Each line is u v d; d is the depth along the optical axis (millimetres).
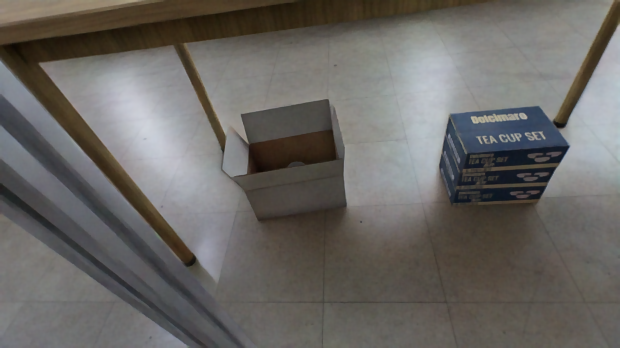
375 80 1520
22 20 388
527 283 779
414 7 409
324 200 999
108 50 479
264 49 1960
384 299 806
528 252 832
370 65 1625
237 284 898
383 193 1041
